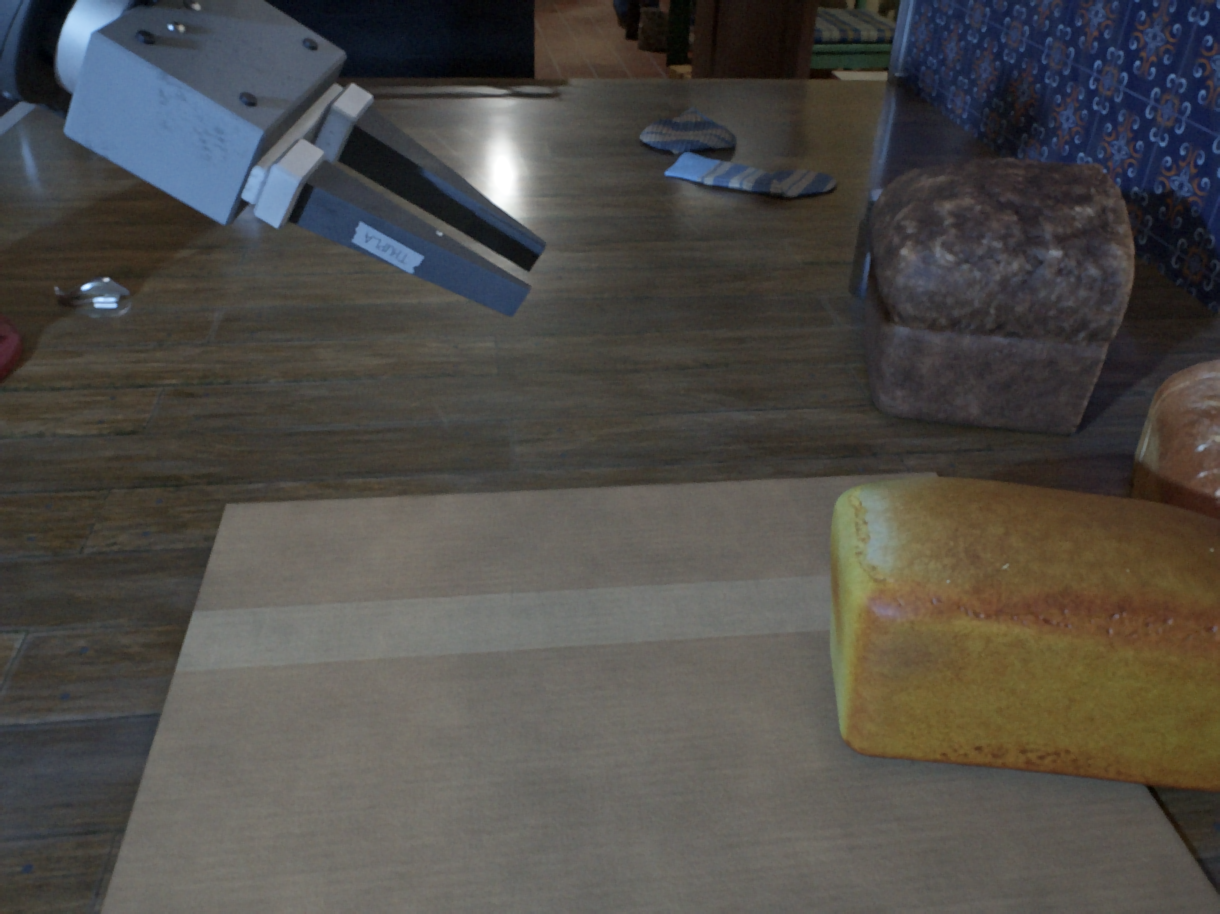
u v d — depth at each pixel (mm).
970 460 767
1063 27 1231
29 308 918
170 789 496
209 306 934
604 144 1371
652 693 558
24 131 1332
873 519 492
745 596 626
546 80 1634
